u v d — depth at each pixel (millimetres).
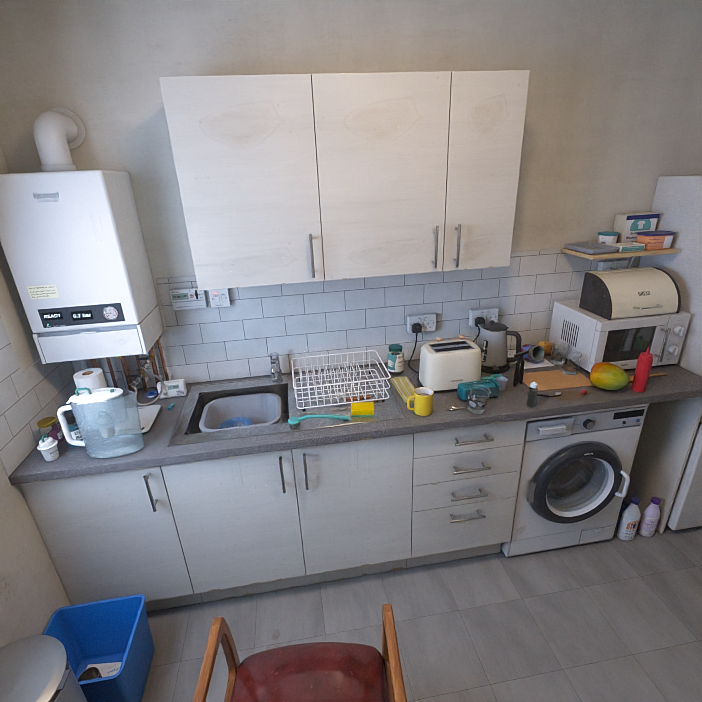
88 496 1599
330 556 1907
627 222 2053
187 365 2074
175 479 1630
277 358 2029
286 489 1729
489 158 1619
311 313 2071
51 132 1485
